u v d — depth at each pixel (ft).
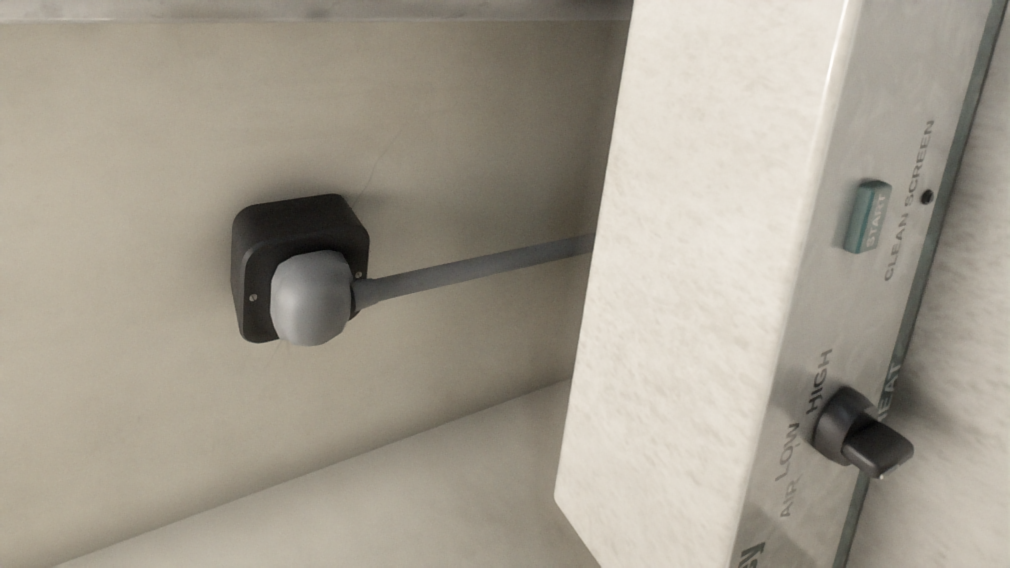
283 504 1.336
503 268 1.200
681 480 0.851
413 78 1.312
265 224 1.120
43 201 1.028
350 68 1.237
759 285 0.741
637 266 0.933
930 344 0.881
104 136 1.050
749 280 0.753
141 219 1.110
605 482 0.998
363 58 1.246
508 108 1.453
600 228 1.013
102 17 0.756
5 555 1.132
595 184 1.653
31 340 1.068
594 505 1.023
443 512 1.335
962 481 0.845
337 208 1.205
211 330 1.223
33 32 0.967
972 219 0.836
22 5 0.699
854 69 0.659
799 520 0.860
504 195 1.509
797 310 0.720
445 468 1.451
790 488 0.822
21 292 1.044
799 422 0.790
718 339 0.795
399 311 1.436
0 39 0.948
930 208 0.831
